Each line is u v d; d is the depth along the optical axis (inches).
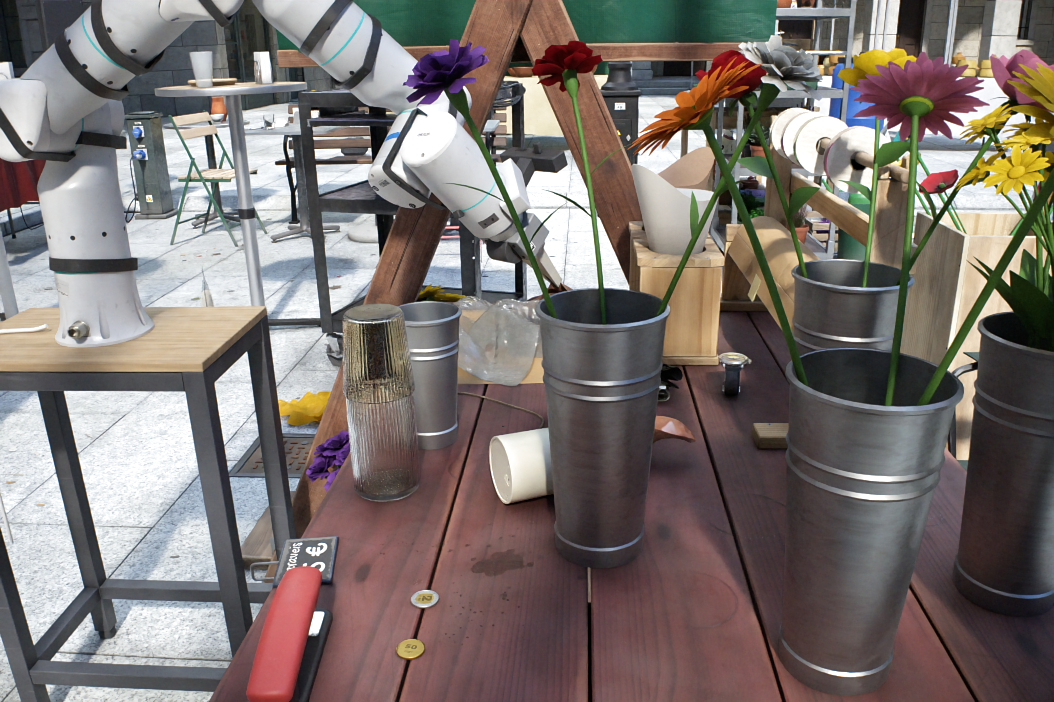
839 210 48.33
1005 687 25.62
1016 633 28.01
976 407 28.25
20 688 60.51
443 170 48.17
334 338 131.73
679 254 51.27
